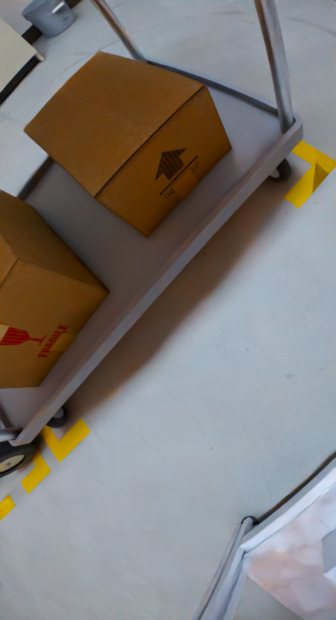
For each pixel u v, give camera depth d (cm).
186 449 64.7
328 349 56.5
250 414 60.7
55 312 52.7
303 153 63.4
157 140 42.2
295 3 69.1
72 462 75.9
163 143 43.4
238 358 63.5
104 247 63.1
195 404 65.5
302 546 39.1
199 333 67.6
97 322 61.0
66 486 75.7
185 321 69.2
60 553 73.7
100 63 49.8
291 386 58.3
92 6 117.1
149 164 45.1
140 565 63.9
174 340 69.6
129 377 72.7
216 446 62.3
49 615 72.3
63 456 77.2
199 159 51.5
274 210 64.7
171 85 41.4
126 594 63.7
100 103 46.9
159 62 63.6
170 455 65.9
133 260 59.8
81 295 54.8
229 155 55.0
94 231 64.9
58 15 110.6
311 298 59.2
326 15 64.1
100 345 57.0
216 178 55.4
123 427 71.4
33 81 117.8
